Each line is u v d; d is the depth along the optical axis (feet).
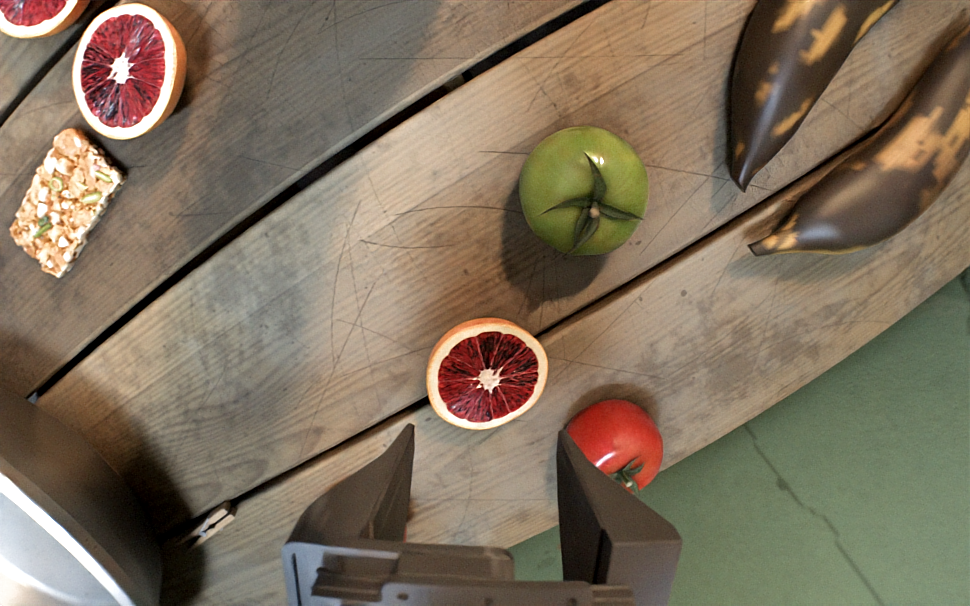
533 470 1.204
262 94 0.871
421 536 1.259
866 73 0.924
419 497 1.211
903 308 1.138
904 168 0.871
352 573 0.422
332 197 0.949
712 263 1.051
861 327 1.145
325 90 0.880
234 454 1.135
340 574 0.406
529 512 1.253
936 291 1.204
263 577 1.292
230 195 0.930
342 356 1.064
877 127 0.971
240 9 0.814
